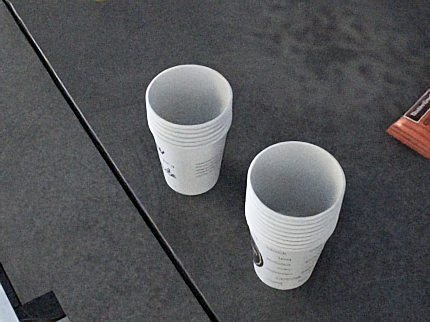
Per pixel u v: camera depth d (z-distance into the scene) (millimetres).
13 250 722
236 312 678
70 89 850
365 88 854
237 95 845
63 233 735
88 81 858
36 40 901
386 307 681
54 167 786
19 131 817
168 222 739
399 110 833
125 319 678
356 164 785
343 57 885
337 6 943
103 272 708
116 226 741
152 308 685
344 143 803
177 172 725
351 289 693
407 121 788
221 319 674
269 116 826
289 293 691
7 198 761
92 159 793
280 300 686
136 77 862
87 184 773
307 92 849
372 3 948
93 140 813
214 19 925
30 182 774
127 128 814
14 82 863
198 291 693
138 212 752
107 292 695
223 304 683
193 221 740
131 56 883
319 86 855
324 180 636
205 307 690
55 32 910
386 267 708
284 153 632
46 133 815
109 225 742
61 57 882
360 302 685
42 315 678
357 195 760
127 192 771
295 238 600
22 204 756
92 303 688
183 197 757
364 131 813
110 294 694
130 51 889
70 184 773
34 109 837
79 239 731
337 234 731
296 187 663
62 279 703
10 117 830
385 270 706
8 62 884
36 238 731
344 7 942
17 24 927
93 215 749
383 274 703
